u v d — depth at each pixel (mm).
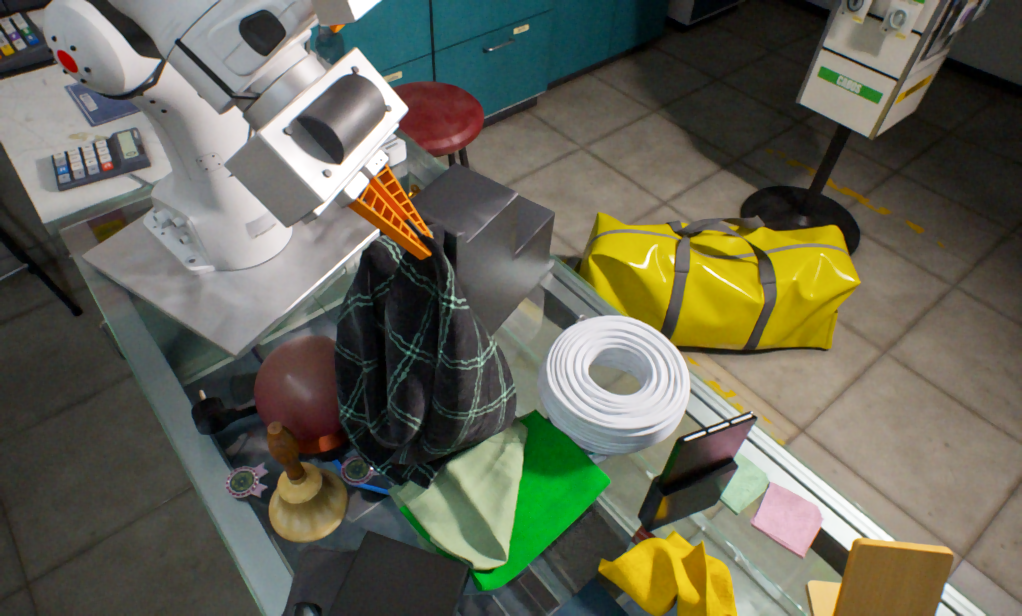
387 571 609
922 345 2067
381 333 615
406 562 615
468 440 658
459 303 555
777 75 3178
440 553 645
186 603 1519
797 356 2031
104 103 1208
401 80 2327
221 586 1546
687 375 754
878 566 561
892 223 2458
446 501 686
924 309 2169
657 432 713
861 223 2455
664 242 1879
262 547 673
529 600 1062
